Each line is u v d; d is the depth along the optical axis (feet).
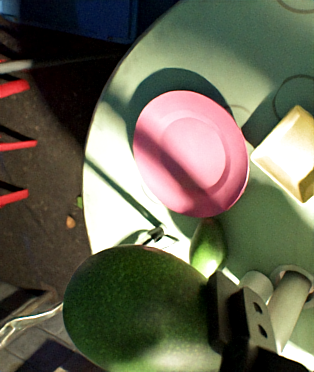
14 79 6.092
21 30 5.578
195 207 1.707
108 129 1.920
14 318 1.306
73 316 0.496
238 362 0.380
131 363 0.474
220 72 1.459
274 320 1.353
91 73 5.074
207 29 1.428
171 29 1.515
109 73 4.892
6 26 5.742
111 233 2.208
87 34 3.535
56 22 3.709
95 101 5.217
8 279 8.957
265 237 1.607
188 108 1.554
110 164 2.004
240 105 1.460
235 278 1.784
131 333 0.461
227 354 0.407
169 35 1.530
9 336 1.316
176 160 1.717
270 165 1.438
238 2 1.327
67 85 5.427
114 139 1.921
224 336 0.425
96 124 1.958
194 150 1.640
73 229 6.637
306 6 1.210
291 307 1.426
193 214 1.717
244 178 1.497
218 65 1.454
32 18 3.884
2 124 6.757
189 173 1.700
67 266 7.196
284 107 1.365
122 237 2.163
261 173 1.511
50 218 6.942
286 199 1.488
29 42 5.570
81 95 5.334
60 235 6.951
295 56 1.282
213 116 1.495
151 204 1.932
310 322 1.628
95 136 1.994
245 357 0.377
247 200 1.593
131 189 1.979
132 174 1.935
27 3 3.849
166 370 0.484
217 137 1.551
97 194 2.155
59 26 3.652
